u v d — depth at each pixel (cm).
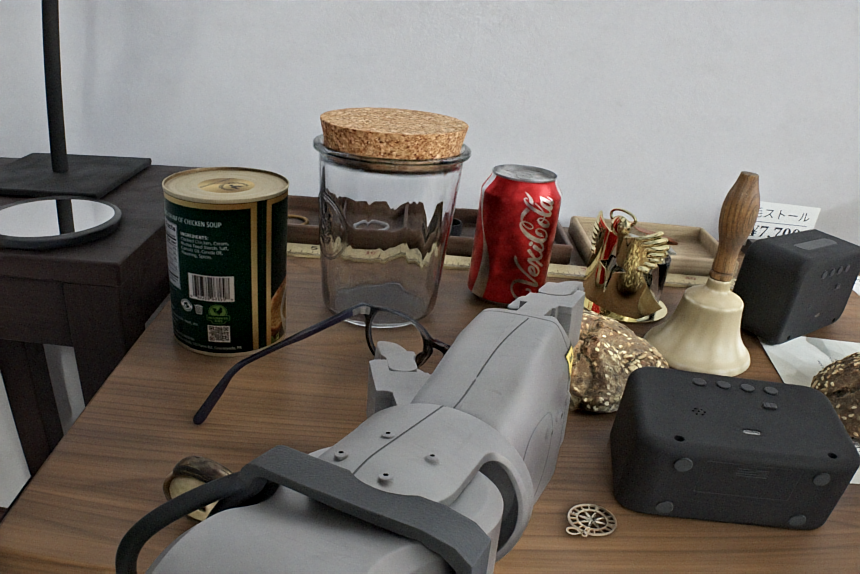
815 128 73.8
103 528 30.5
